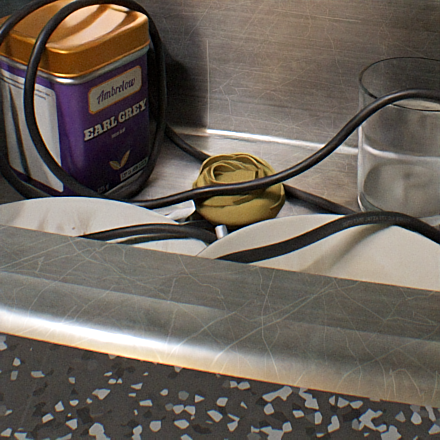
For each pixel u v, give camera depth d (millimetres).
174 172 566
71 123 496
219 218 495
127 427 162
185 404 169
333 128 602
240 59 600
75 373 175
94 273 204
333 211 525
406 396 171
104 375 175
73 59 479
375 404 170
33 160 525
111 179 533
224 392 172
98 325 185
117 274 204
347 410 169
